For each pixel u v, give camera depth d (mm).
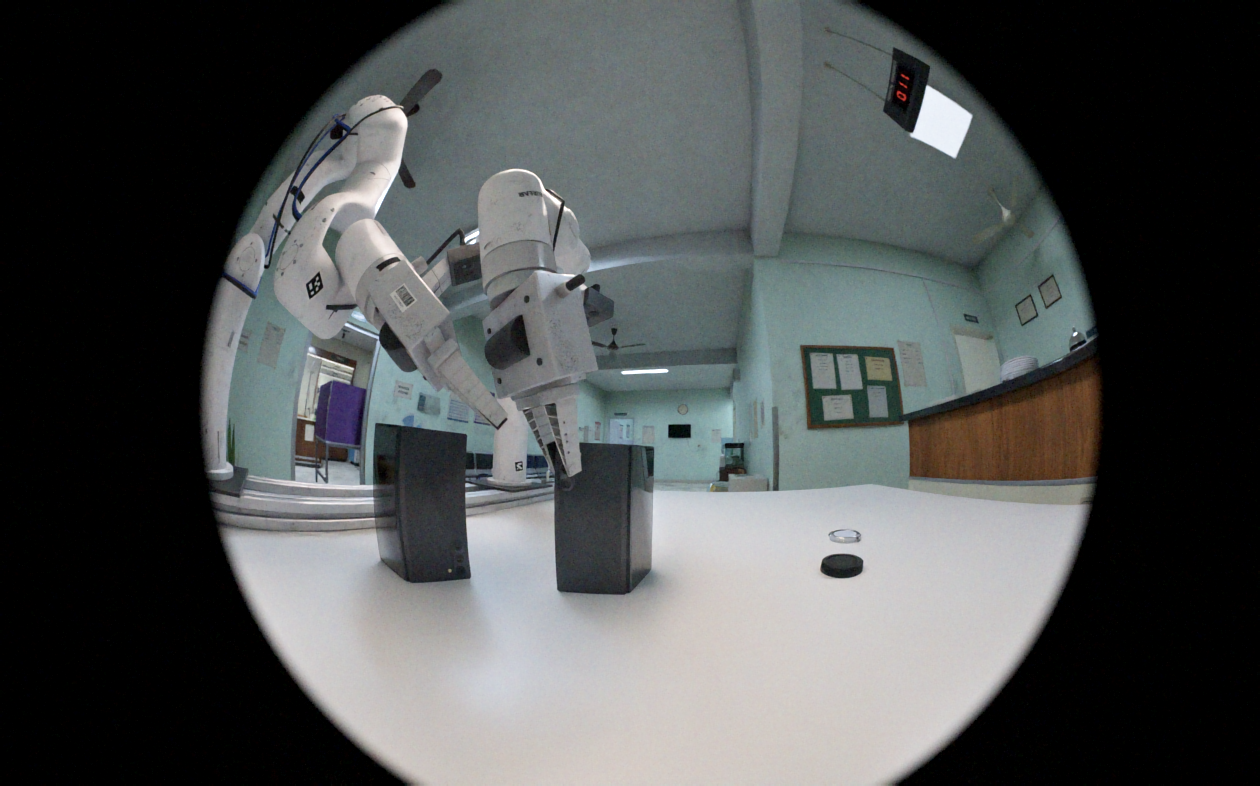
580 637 158
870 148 975
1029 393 202
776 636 150
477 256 225
